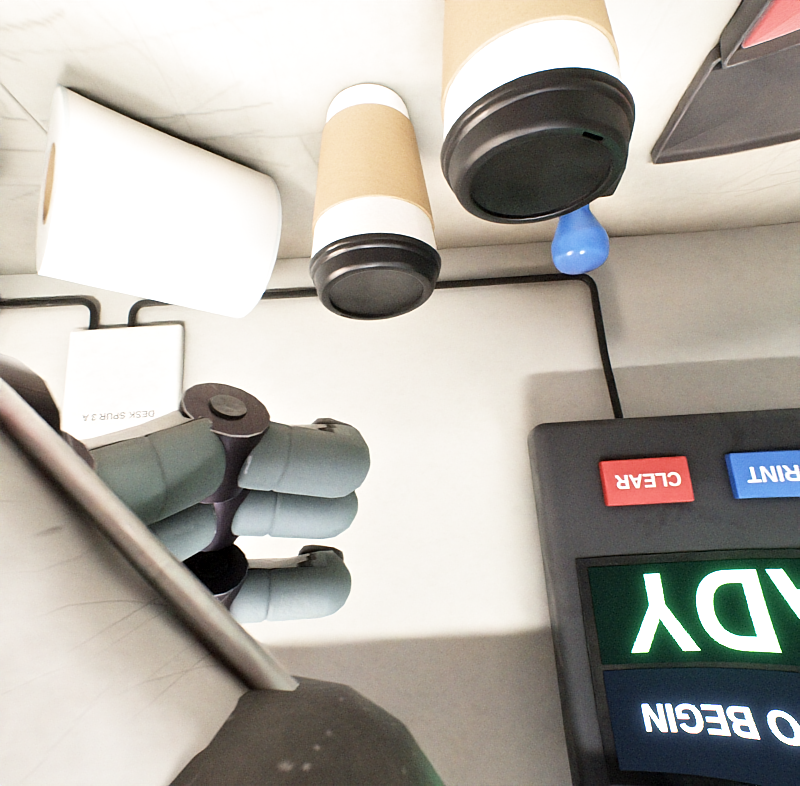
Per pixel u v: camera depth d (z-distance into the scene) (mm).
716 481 318
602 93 164
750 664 293
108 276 273
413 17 243
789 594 300
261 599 105
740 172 367
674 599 300
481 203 203
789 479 312
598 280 425
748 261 426
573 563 308
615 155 175
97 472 65
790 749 284
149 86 270
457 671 357
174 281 285
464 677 356
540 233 423
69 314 427
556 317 418
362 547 378
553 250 330
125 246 261
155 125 294
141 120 290
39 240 285
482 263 431
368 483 389
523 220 213
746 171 366
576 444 325
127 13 238
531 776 342
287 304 425
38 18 244
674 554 307
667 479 314
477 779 342
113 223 253
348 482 95
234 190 286
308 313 423
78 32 247
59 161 241
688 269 426
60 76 267
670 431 326
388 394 405
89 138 243
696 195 387
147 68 261
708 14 259
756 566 304
